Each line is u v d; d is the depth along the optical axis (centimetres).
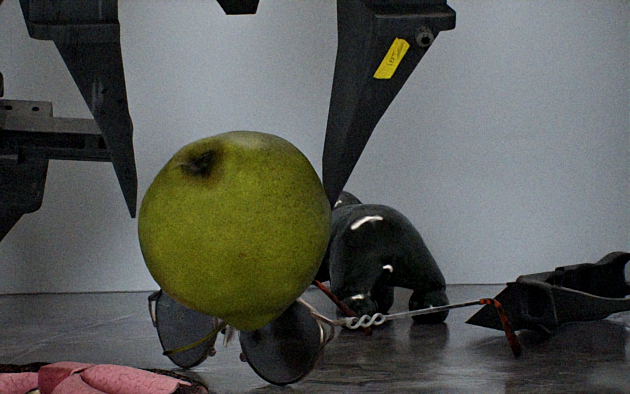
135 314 104.0
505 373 81.3
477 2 115.1
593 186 116.1
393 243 97.3
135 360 86.8
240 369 83.6
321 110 115.0
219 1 65.0
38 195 81.8
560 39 115.4
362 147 66.2
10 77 114.1
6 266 114.7
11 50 114.0
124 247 115.0
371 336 93.6
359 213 98.2
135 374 72.1
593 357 85.5
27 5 61.6
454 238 115.9
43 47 114.1
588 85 115.7
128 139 64.0
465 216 115.8
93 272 115.0
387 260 97.2
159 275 65.0
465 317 100.5
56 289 115.0
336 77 67.6
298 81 114.9
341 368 83.5
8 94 114.1
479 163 115.7
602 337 92.0
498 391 76.7
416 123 115.3
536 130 115.7
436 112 115.4
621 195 116.2
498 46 115.3
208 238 63.3
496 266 116.1
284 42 114.7
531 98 115.6
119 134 63.8
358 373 82.0
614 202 116.2
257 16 114.5
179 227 63.4
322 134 115.1
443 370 82.4
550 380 79.3
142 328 98.0
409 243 97.7
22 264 114.8
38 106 84.1
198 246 63.4
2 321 101.8
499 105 115.5
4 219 82.1
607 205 116.2
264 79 114.8
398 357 86.5
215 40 114.5
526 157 115.8
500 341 91.2
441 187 115.6
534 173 115.8
